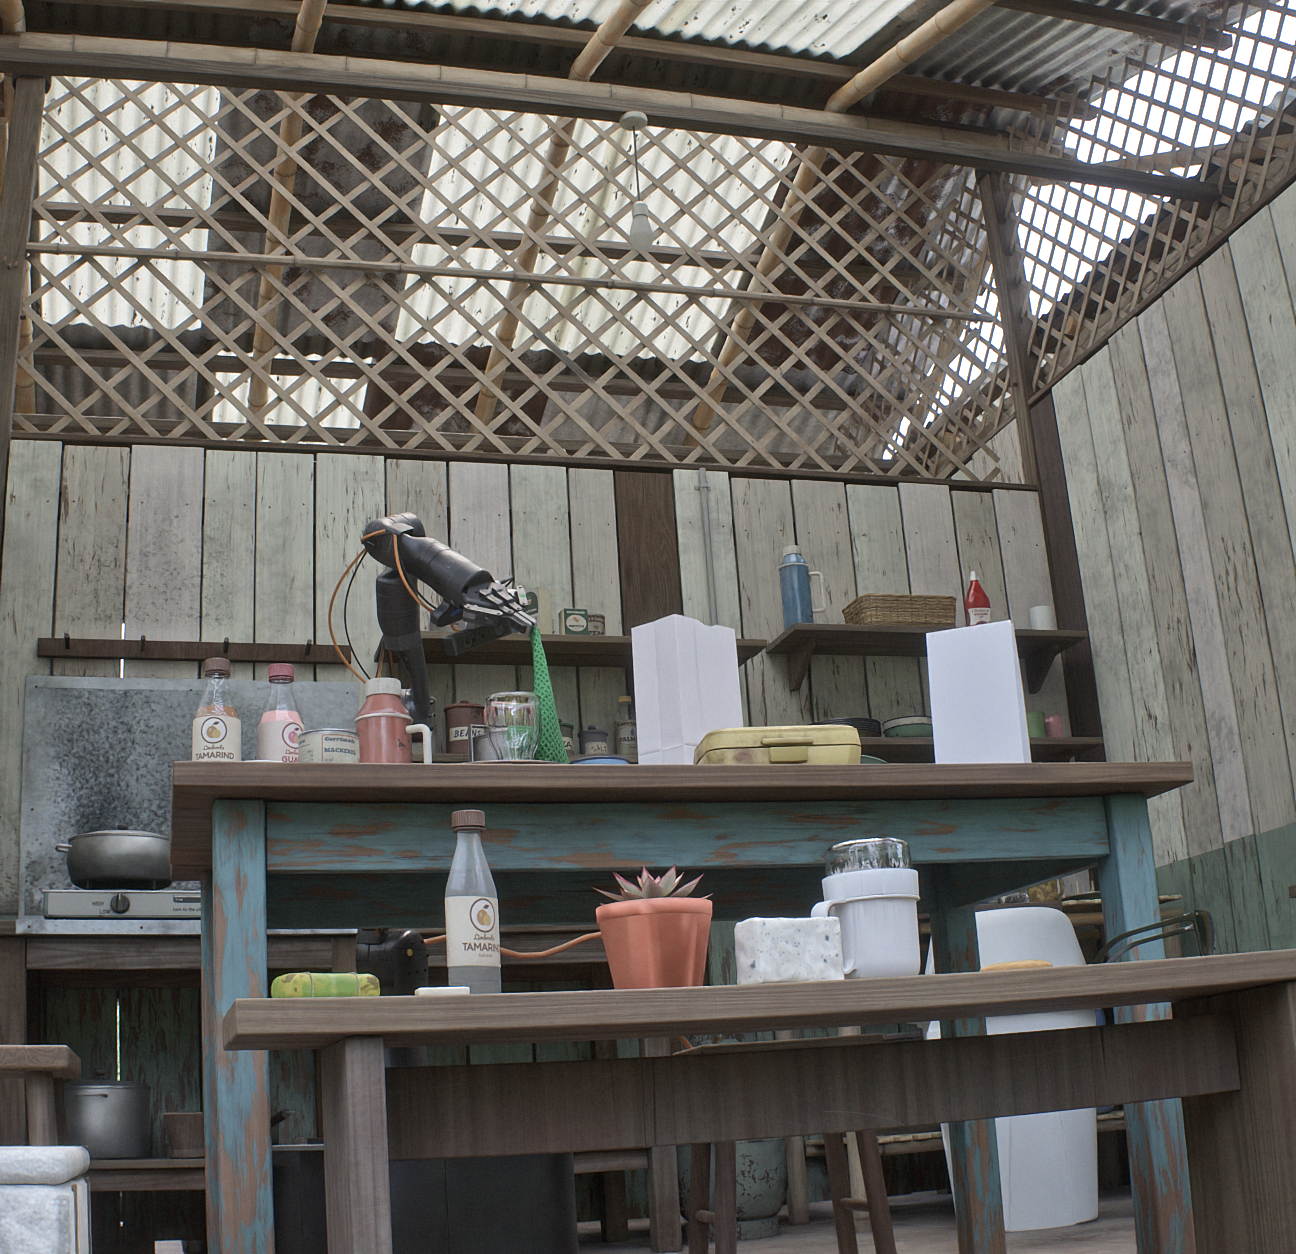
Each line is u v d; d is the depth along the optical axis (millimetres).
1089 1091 1743
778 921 1630
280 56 4994
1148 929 1792
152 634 4353
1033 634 4845
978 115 5885
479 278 4987
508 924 2514
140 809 4200
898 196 6180
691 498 4934
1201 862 4390
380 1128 1427
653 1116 1604
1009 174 5697
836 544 5026
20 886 4051
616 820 2041
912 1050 1701
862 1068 1680
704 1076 1631
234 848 1884
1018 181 6190
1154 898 2205
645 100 5331
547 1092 1583
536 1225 2406
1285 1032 1730
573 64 5302
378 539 2671
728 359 6613
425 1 5044
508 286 6312
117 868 3750
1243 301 4262
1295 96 4256
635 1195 4258
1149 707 4667
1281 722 4085
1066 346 5329
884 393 5300
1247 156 4285
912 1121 1677
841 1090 1666
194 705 4323
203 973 2343
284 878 2438
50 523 4362
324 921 2435
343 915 2446
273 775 1863
